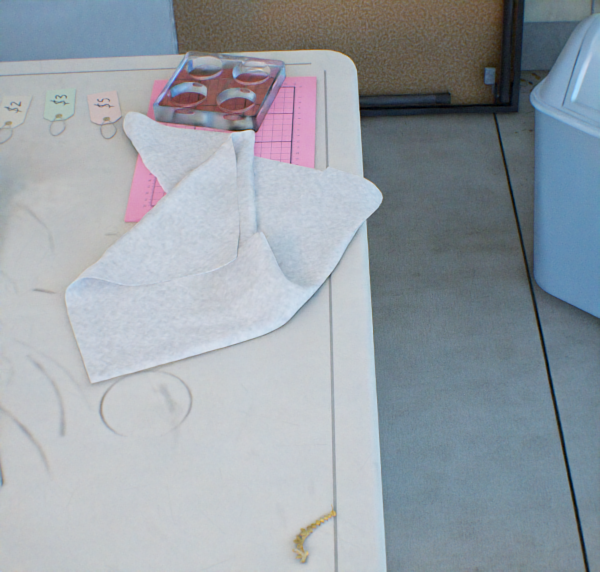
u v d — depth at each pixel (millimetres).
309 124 1202
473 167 2360
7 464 891
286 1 2384
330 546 825
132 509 856
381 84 2482
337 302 1010
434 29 2413
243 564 817
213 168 1136
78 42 1670
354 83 1265
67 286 1039
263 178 1135
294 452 890
